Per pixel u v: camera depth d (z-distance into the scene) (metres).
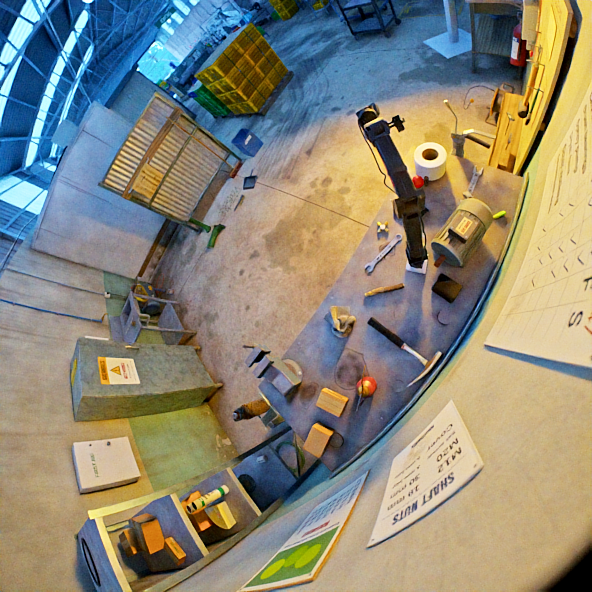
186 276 3.453
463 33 1.500
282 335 2.046
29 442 0.776
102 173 2.838
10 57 1.981
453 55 1.580
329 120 2.588
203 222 3.654
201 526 0.686
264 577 0.170
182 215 3.402
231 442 1.910
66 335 1.879
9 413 0.825
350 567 0.113
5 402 0.862
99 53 8.273
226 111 4.363
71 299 2.391
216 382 2.343
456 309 0.634
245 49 2.887
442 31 1.729
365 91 2.342
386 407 0.667
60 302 2.201
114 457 1.050
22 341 1.398
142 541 0.468
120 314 2.849
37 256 2.512
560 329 0.125
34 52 2.680
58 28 3.054
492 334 0.338
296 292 2.116
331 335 0.931
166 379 1.850
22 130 3.922
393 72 2.128
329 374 0.867
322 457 0.719
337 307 0.957
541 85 0.352
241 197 3.102
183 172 3.087
